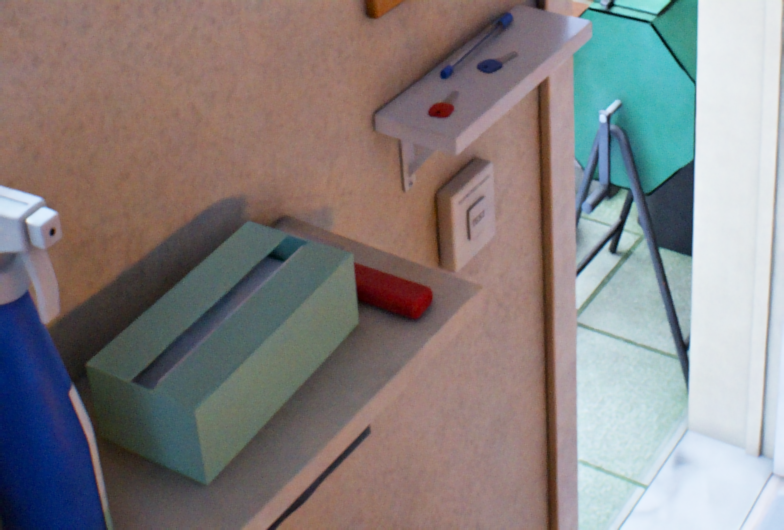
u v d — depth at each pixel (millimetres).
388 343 1097
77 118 1026
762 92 2640
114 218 1076
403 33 1397
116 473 967
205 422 945
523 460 1790
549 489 1871
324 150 1309
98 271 1068
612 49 2975
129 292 1102
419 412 1536
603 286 3504
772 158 2658
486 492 1711
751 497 2799
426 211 1486
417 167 1428
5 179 971
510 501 1775
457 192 1493
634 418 3046
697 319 2892
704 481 2851
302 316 1043
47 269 804
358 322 1120
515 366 1726
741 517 2749
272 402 1019
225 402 964
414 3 1406
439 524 1617
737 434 2928
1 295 813
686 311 3388
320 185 1312
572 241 1777
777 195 2691
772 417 2863
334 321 1086
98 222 1061
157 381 993
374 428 1459
